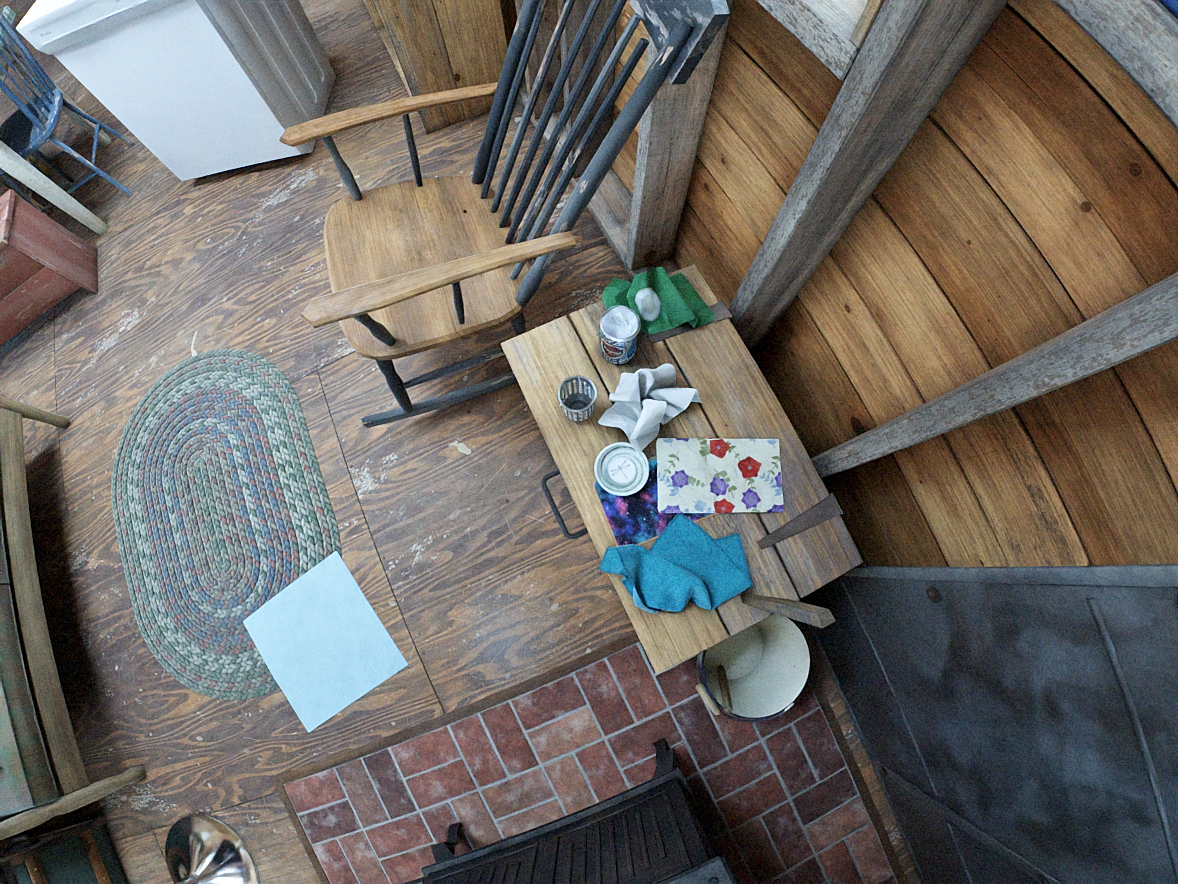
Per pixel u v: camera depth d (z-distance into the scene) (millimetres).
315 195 1631
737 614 797
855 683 1080
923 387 737
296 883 1126
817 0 428
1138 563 451
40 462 1429
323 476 1394
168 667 1266
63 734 999
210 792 1184
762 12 636
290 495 1379
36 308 1454
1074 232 397
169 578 1329
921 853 1012
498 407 1429
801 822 1152
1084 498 508
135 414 1453
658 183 1103
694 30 491
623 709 1237
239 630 1292
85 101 1904
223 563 1339
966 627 609
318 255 1567
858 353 866
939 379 695
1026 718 528
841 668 1133
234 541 1351
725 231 1116
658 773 1046
